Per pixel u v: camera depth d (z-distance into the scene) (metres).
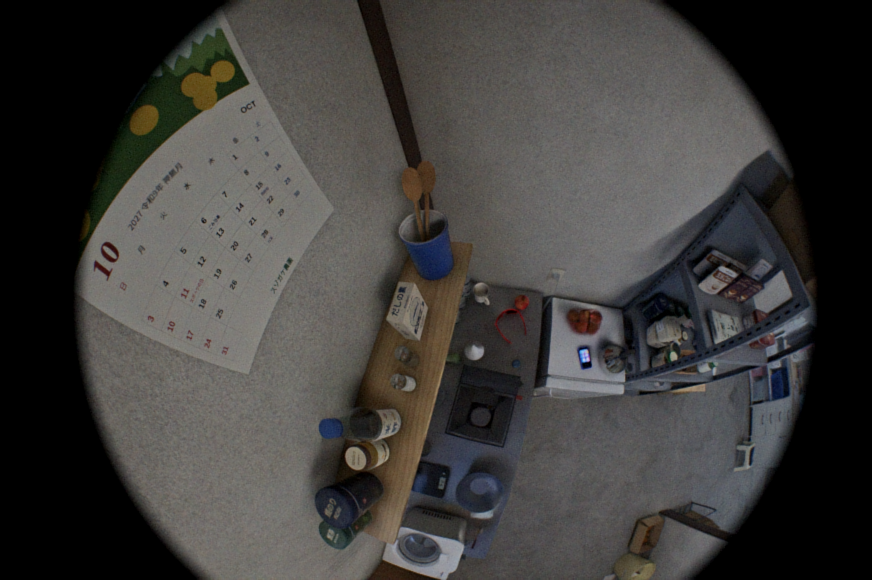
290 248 0.251
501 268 1.049
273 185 0.194
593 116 0.319
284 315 0.262
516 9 0.140
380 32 0.208
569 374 0.898
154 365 0.070
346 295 0.406
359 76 0.244
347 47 0.178
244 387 0.191
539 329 1.030
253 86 0.096
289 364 0.275
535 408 1.555
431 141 0.532
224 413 0.153
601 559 0.629
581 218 0.630
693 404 1.097
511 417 0.800
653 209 0.456
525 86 0.318
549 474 1.259
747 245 0.257
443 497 0.719
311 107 0.195
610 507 0.935
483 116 0.426
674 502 0.655
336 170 0.299
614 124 0.309
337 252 0.358
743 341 0.195
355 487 0.293
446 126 0.477
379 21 0.183
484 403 0.854
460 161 0.580
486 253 0.975
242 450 0.166
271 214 0.205
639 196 0.449
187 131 0.057
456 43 0.250
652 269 0.677
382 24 0.195
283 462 0.238
